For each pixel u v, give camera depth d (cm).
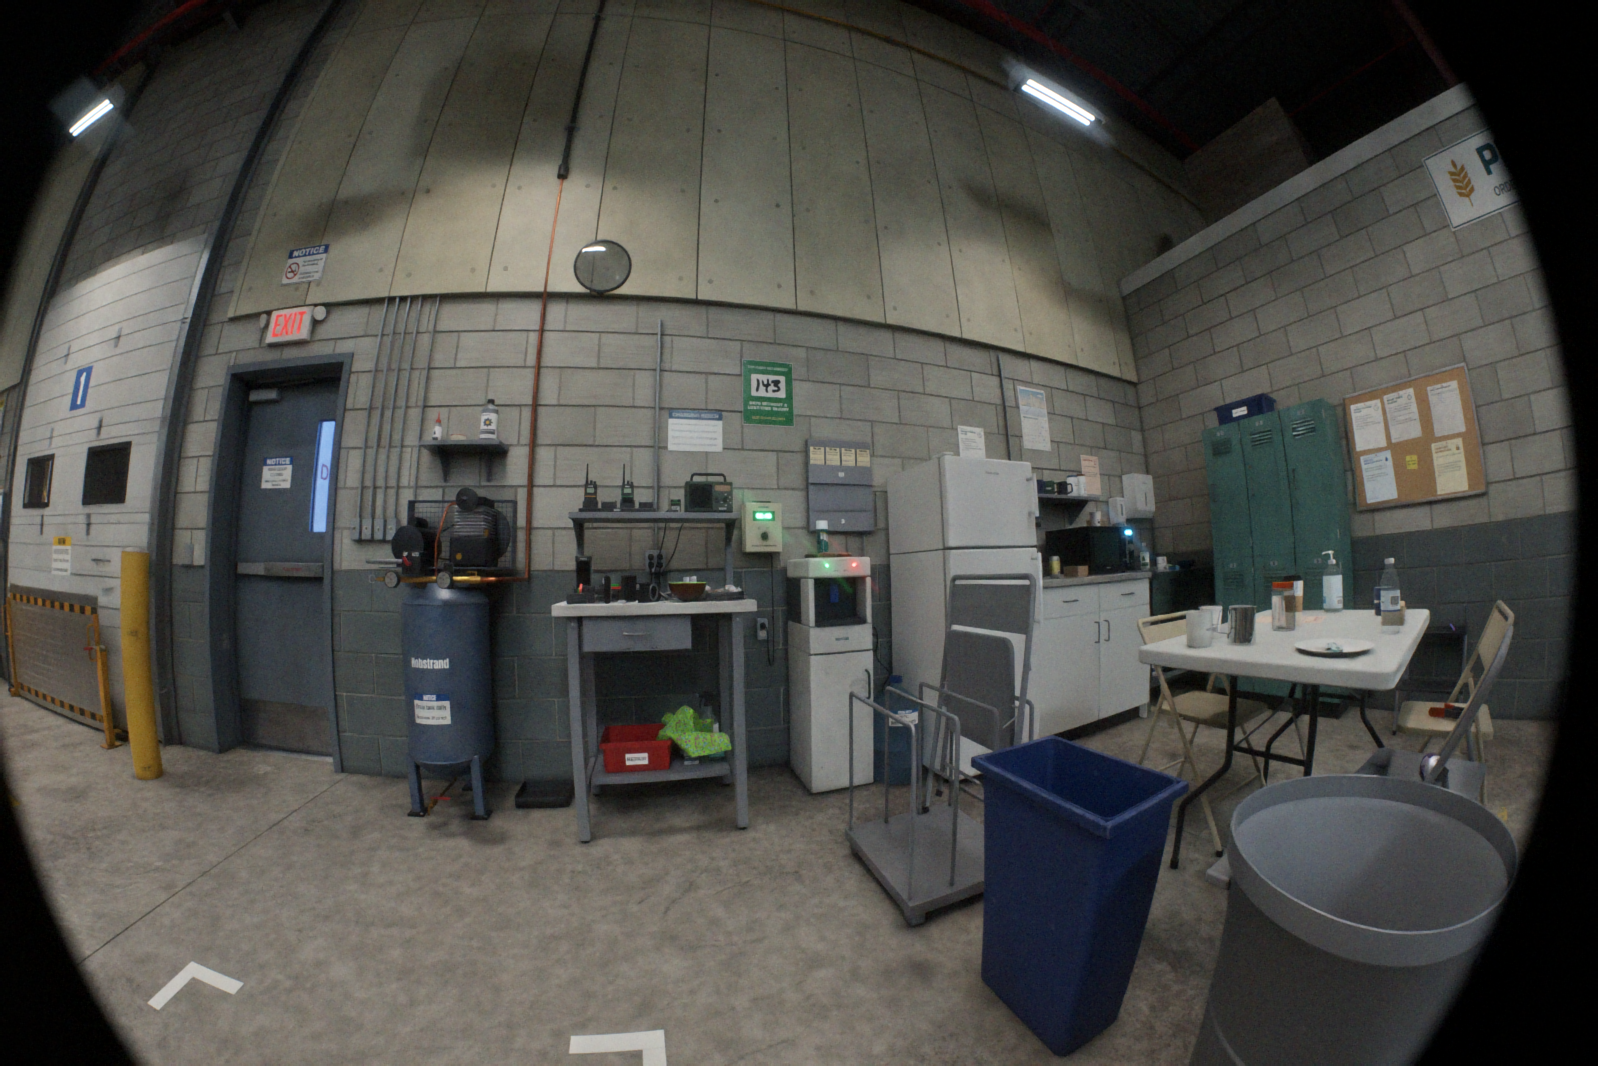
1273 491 217.8
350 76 199.0
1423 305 118.1
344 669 190.9
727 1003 91.3
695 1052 76.3
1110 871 64.9
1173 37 295.6
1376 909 32.0
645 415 244.4
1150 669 260.7
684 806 198.7
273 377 196.0
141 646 115.2
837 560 220.6
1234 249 246.4
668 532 242.6
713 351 257.1
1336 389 188.2
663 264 249.8
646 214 249.6
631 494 211.3
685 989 95.3
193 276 161.9
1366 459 171.4
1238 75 307.9
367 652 195.6
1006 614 146.2
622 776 183.2
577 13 247.8
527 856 148.5
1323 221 173.0
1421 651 131.9
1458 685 63.9
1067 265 340.9
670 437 246.4
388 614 200.7
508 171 229.1
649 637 175.2
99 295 127.4
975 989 88.9
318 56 192.8
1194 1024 57.5
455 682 170.9
